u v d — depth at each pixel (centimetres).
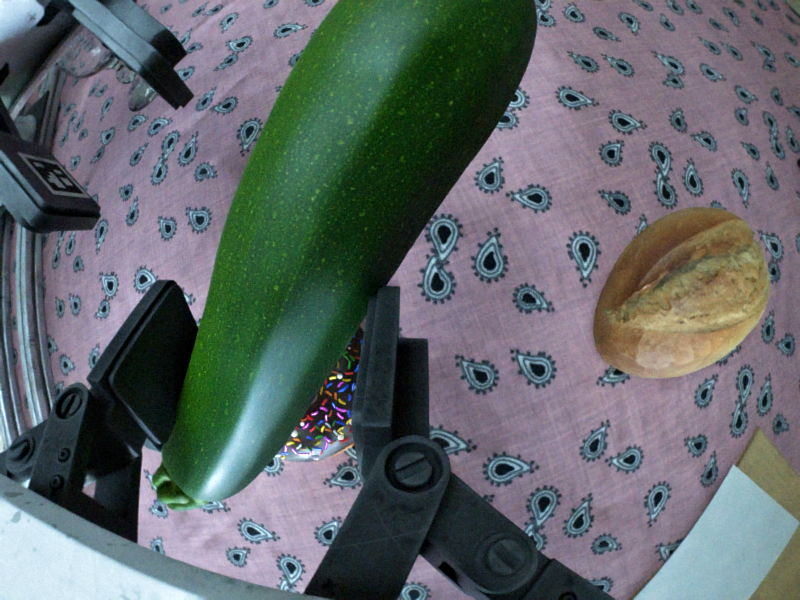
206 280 26.1
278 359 7.7
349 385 18.9
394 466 5.5
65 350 28.2
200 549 23.5
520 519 20.8
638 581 18.3
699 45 22.6
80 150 31.9
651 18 23.7
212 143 27.8
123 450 6.5
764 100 20.9
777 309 19.1
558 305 22.3
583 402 21.3
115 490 6.1
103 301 27.8
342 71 5.7
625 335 17.4
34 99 38.2
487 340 22.7
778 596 14.5
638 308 16.6
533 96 24.3
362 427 5.7
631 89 23.2
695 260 14.8
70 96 34.9
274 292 7.1
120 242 28.2
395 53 5.5
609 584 18.7
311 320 7.6
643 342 16.4
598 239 22.4
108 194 29.5
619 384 21.0
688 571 17.3
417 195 7.2
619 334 17.7
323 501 22.8
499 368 22.4
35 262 29.5
